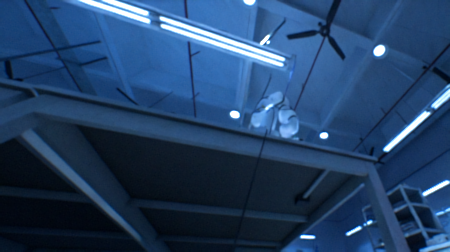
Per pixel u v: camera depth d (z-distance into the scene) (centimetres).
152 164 62.5
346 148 714.9
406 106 548.6
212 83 491.7
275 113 81.6
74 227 107.5
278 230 122.2
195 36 131.4
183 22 128.8
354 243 668.8
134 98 428.4
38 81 421.6
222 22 386.6
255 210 95.3
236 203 88.1
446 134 451.5
